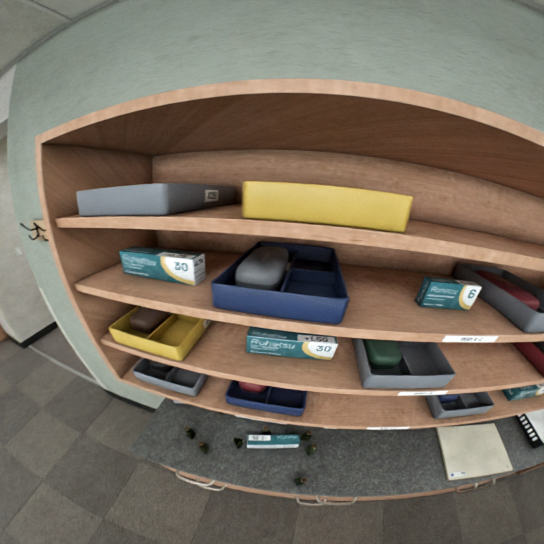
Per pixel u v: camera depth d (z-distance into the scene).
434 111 0.124
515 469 0.243
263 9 0.236
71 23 0.232
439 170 0.351
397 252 0.451
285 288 0.306
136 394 1.165
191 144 0.351
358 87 0.126
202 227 0.224
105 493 0.569
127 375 0.450
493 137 0.131
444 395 0.359
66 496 0.452
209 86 0.145
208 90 0.147
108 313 0.407
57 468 0.610
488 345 0.375
